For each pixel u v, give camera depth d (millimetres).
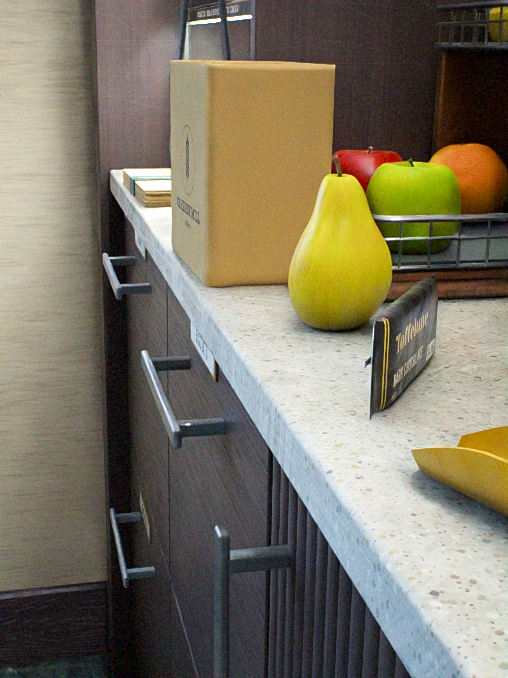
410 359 525
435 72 922
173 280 853
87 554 1773
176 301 981
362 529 382
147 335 1247
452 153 859
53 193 1579
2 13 1487
